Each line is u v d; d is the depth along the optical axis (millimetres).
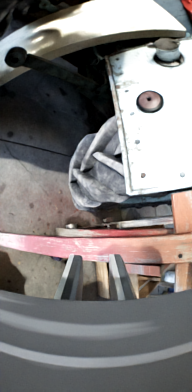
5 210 719
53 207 940
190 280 243
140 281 1227
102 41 462
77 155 628
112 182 495
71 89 1219
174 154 293
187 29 646
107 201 500
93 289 1061
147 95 315
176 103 295
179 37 408
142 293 1007
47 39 503
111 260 99
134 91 343
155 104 307
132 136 337
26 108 873
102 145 507
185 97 285
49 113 1010
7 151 763
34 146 896
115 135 489
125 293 63
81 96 1306
